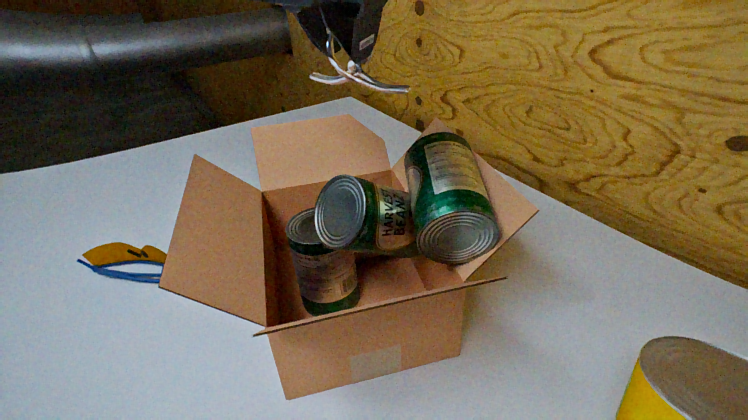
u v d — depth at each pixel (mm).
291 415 391
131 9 4833
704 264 550
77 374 449
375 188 387
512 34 681
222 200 457
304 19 329
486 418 377
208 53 1416
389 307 371
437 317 394
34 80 1242
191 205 410
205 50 1405
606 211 638
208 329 485
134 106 3991
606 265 535
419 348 411
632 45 533
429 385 408
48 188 807
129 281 565
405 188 524
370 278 536
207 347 463
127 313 515
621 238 579
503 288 512
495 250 369
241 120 2744
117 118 3723
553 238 588
